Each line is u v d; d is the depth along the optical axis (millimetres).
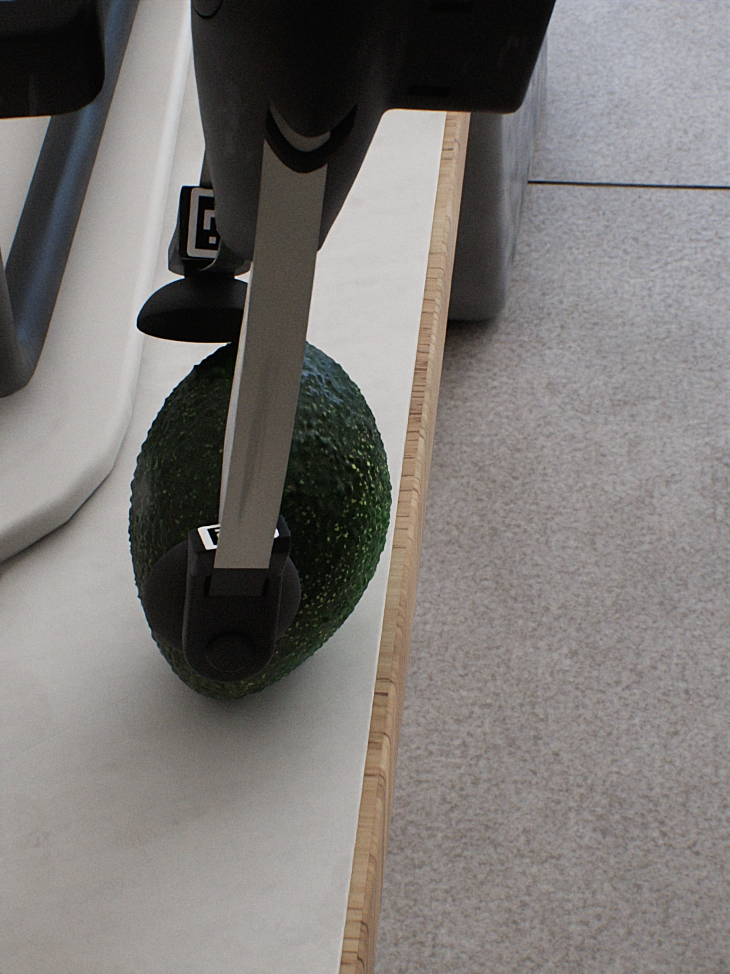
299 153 461
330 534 605
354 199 784
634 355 1791
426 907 1461
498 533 1673
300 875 600
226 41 449
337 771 622
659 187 1929
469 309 1796
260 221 470
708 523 1668
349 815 612
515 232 1846
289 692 641
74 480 686
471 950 1438
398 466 698
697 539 1658
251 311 484
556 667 1586
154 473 614
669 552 1651
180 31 837
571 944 1436
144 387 728
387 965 1434
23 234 733
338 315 745
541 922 1448
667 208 1907
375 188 788
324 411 611
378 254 764
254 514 531
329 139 460
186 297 617
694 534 1661
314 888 597
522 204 1886
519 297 1844
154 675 648
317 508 602
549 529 1673
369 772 623
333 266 762
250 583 557
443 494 1703
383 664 648
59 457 692
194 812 616
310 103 447
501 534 1672
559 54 2058
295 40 437
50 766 629
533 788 1518
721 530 1662
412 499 690
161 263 768
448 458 1727
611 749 1536
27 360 691
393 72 457
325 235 501
